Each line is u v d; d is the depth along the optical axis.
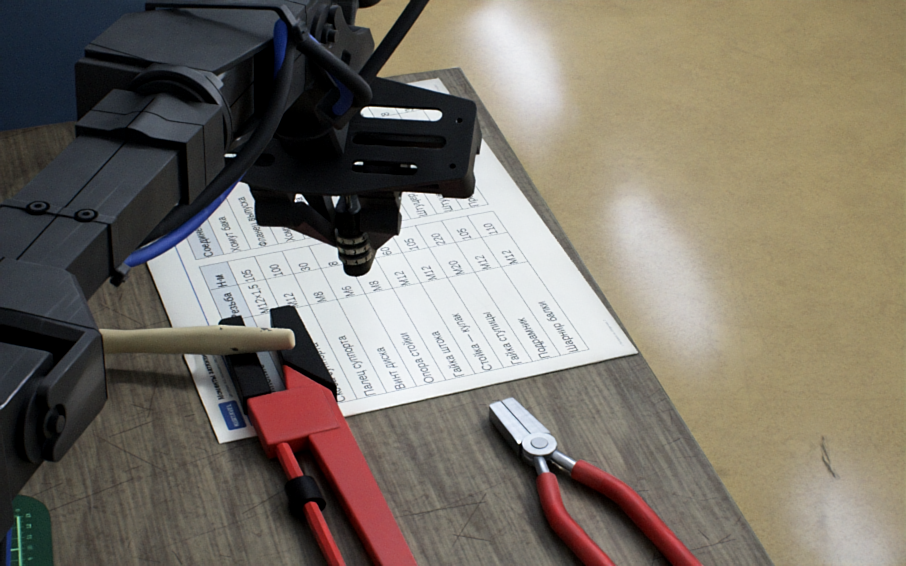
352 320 1.361
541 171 3.164
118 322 1.359
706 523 1.188
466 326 1.356
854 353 2.754
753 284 2.897
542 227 1.463
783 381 2.698
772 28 3.599
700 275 2.916
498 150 1.561
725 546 1.170
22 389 0.555
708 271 2.925
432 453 1.242
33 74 1.674
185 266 1.415
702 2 3.687
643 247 2.979
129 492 1.208
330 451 1.220
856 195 3.110
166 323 1.359
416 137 0.930
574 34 3.572
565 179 3.144
